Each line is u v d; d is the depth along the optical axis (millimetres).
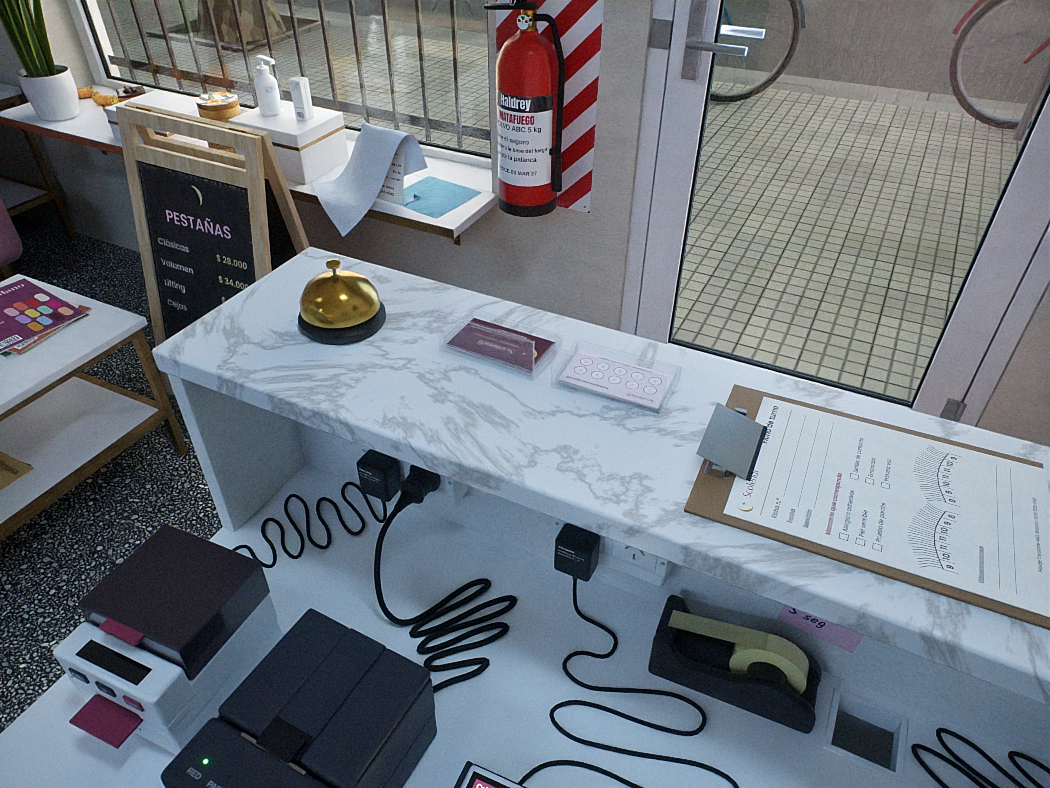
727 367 696
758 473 585
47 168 2925
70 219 3112
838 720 769
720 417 620
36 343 1767
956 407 1870
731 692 696
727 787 653
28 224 3198
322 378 681
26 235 3123
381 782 602
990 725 680
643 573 731
